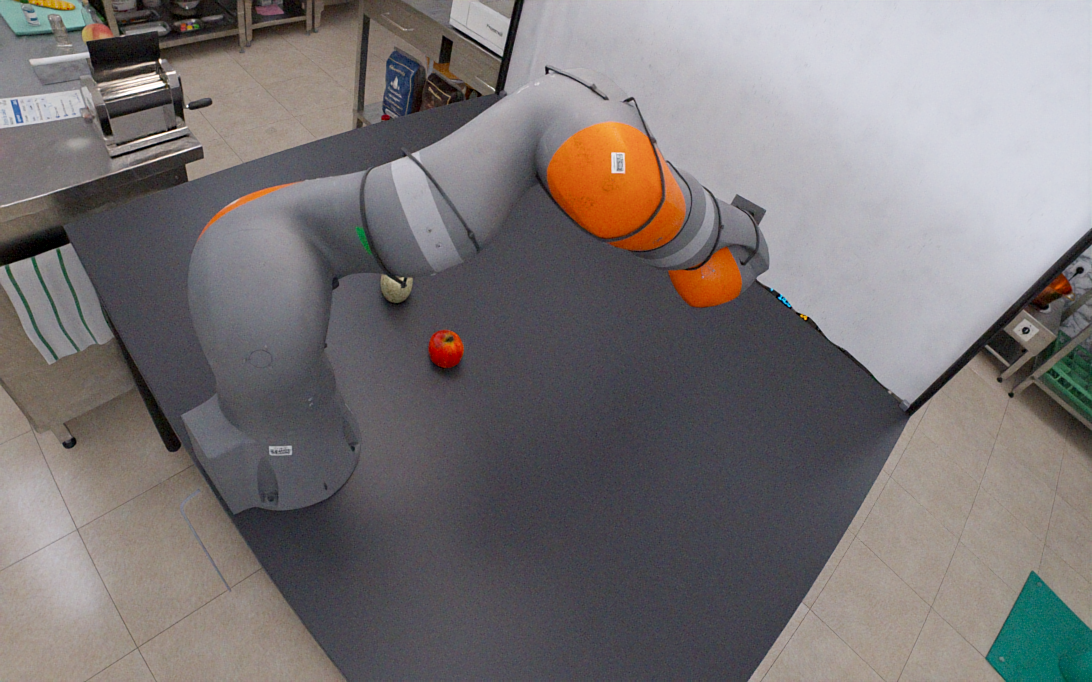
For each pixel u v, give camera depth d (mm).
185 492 1701
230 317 594
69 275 1252
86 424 1735
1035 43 907
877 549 2195
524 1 1648
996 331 1143
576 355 1232
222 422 784
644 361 1268
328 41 3728
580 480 1049
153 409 1585
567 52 1632
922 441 2654
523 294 1306
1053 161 964
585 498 1029
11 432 1644
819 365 1405
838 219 1340
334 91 3322
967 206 1114
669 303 1406
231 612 1526
